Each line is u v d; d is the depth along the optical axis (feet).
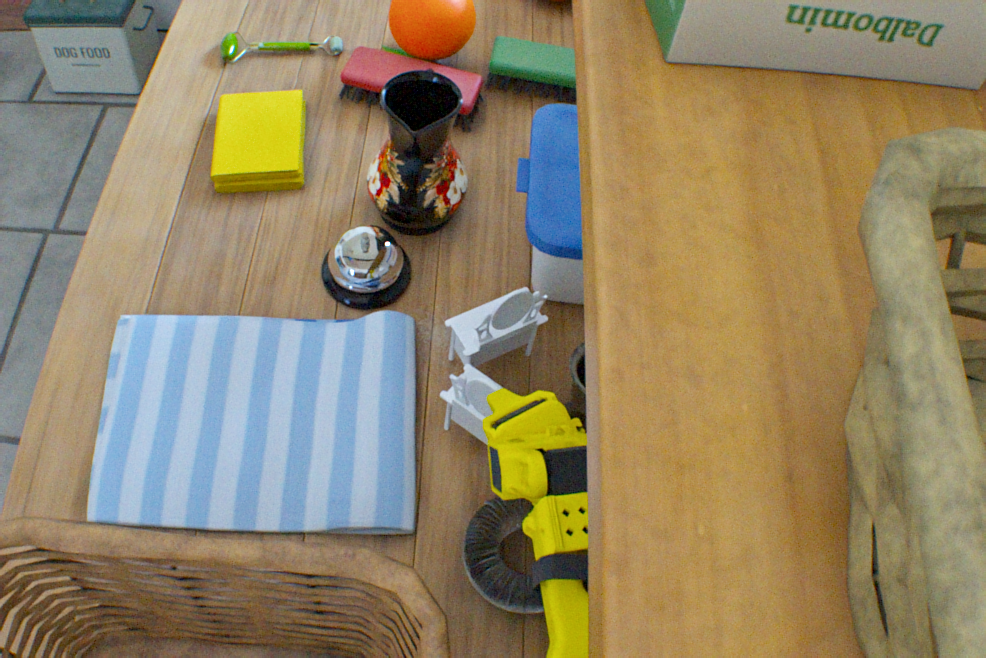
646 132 0.927
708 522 0.694
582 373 2.245
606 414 0.742
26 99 6.818
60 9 6.120
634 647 0.633
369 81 2.876
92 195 6.304
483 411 2.094
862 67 1.011
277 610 1.724
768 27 0.949
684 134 0.932
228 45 3.009
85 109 6.783
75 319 2.420
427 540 2.185
